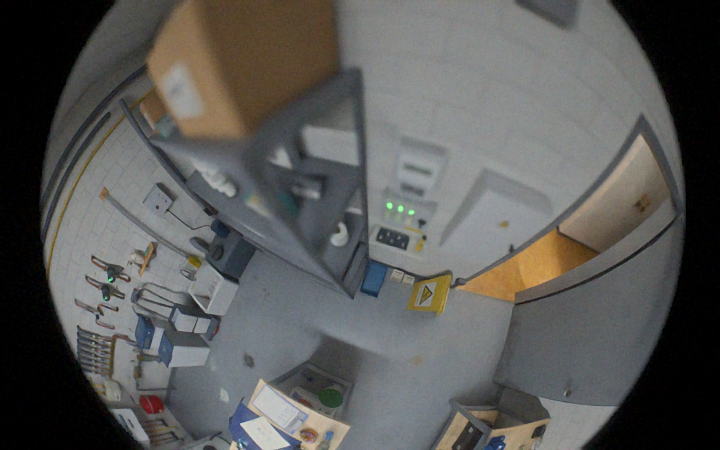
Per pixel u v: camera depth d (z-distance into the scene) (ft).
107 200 1.338
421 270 5.229
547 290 3.385
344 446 2.434
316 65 1.089
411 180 2.148
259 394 1.930
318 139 2.523
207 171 2.074
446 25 0.834
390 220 3.187
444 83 1.278
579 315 1.687
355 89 1.616
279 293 5.733
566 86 0.616
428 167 1.879
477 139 1.565
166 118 1.137
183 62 0.409
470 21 0.716
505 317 4.643
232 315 5.121
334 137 2.383
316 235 2.025
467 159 1.814
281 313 5.326
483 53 0.888
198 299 4.526
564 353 1.509
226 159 0.727
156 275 3.199
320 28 0.905
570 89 0.604
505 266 5.745
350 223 3.686
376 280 5.941
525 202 1.495
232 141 0.821
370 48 1.245
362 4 0.881
